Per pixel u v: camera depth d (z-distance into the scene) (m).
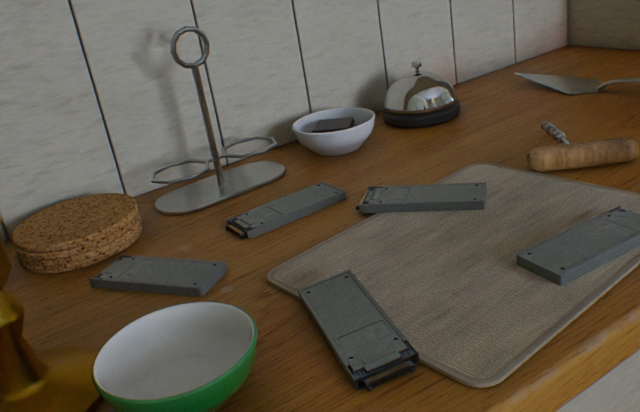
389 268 0.437
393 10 0.759
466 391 0.322
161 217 0.586
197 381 0.349
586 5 0.898
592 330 0.351
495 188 0.527
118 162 0.625
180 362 0.367
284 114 0.712
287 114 0.714
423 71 0.719
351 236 0.488
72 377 0.366
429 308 0.387
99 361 0.342
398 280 0.421
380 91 0.776
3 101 0.558
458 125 0.693
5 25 0.545
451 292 0.399
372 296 0.408
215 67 0.655
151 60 0.619
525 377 0.325
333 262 0.456
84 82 0.590
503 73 0.858
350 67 0.745
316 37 0.711
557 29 0.922
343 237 0.488
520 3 0.870
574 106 0.693
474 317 0.372
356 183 0.589
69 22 0.571
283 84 0.702
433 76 0.711
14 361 0.348
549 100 0.724
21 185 0.582
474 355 0.342
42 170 0.588
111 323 0.432
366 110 0.690
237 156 0.612
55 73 0.575
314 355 0.367
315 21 0.706
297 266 0.458
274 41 0.684
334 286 0.410
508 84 0.807
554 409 0.334
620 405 0.413
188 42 0.634
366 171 0.612
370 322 0.371
